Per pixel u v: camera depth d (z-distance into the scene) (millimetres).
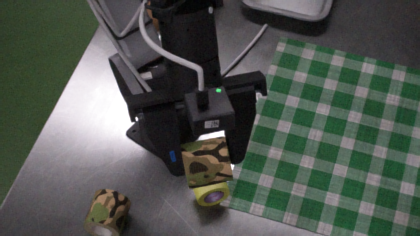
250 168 1096
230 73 1194
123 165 1103
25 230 1048
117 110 1158
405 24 1246
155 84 1001
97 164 1105
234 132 839
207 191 1028
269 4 1272
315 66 1198
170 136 824
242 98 818
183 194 1076
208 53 782
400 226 1042
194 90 775
